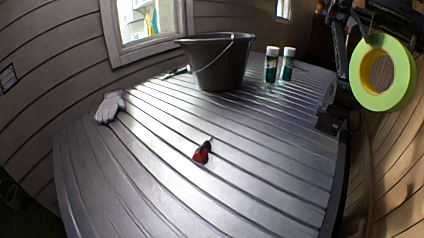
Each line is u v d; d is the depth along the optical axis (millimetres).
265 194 315
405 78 114
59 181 275
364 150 1024
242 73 660
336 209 273
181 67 1002
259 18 1799
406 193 368
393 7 87
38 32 216
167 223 267
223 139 446
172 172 354
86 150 389
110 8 498
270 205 299
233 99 628
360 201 793
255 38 558
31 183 349
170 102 614
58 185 264
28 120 319
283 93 684
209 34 718
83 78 571
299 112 564
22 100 260
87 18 428
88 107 659
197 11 1019
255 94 666
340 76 377
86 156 369
